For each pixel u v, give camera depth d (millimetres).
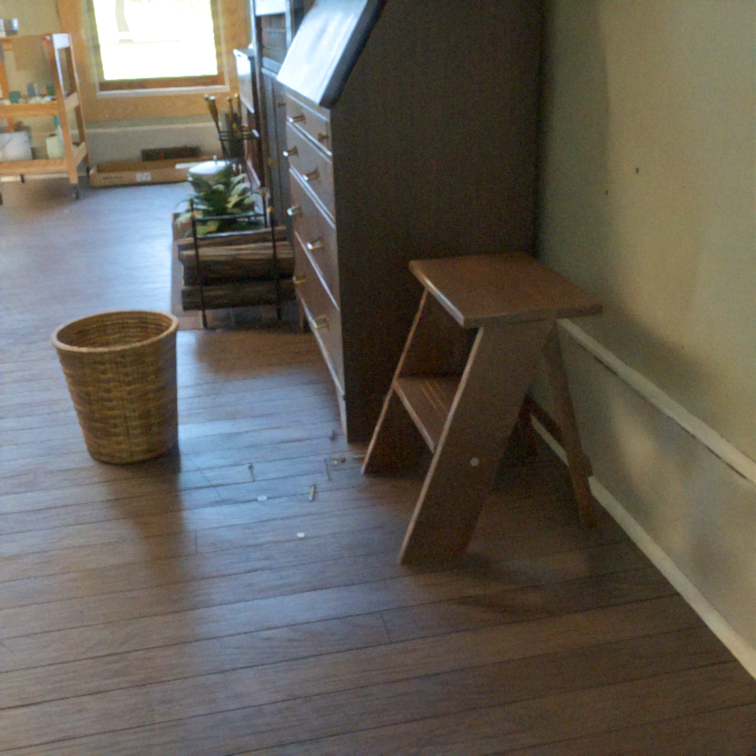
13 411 2240
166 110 5709
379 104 1736
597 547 1587
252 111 4037
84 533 1689
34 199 5007
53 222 4398
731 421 1320
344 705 1244
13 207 4803
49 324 2887
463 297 1495
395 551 1597
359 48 2488
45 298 3166
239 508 1756
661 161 1434
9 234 4174
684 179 1373
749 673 1276
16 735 1212
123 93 5630
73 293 3213
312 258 2283
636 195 1529
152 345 1854
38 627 1429
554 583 1492
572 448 1573
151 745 1187
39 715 1246
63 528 1709
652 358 1537
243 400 2255
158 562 1590
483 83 1763
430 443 1526
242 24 5609
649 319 1532
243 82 4496
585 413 1800
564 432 1558
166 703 1259
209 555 1605
